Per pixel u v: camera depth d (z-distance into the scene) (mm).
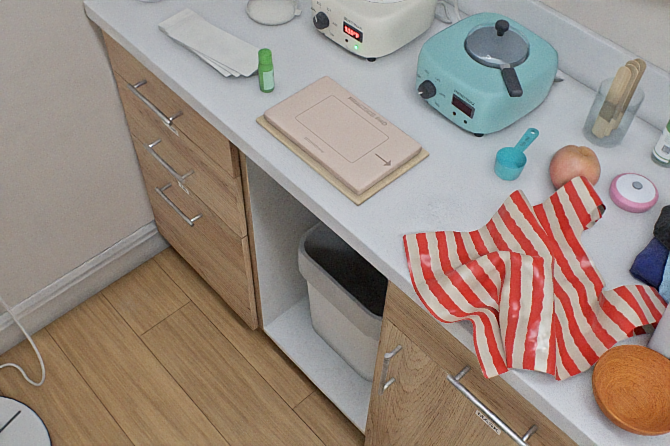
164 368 1918
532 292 946
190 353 1948
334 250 1738
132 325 1998
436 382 1200
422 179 1159
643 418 901
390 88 1296
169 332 1987
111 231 1965
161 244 2138
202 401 1862
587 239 1090
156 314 2022
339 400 1747
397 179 1158
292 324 1877
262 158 1190
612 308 950
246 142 1205
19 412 1799
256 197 1461
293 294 1870
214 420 1831
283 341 1845
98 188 1828
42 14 1420
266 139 1208
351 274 1874
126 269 2092
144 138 1695
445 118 1250
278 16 1418
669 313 880
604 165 1188
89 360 1928
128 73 1533
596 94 1299
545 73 1188
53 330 1982
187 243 1907
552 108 1273
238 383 1896
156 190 1715
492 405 1093
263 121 1223
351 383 1776
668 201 1142
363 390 1765
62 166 1698
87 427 1811
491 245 1058
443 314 999
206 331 1991
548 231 1084
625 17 1196
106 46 1546
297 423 1831
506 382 1023
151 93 1491
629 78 1111
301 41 1375
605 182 1164
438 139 1217
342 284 1870
